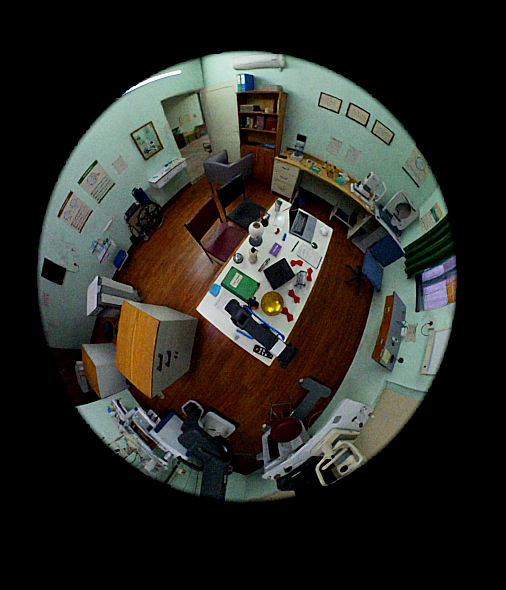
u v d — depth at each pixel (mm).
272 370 1293
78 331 873
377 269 1128
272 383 1237
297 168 1384
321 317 1450
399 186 616
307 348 1346
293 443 585
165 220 2099
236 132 1538
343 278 1589
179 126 2865
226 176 1611
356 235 1788
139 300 1502
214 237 1294
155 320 772
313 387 1087
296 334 1412
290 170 1482
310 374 1232
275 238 966
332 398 978
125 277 1770
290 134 1236
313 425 852
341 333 1356
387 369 541
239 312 422
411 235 707
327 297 1524
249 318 408
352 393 773
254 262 887
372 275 1114
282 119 996
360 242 1715
